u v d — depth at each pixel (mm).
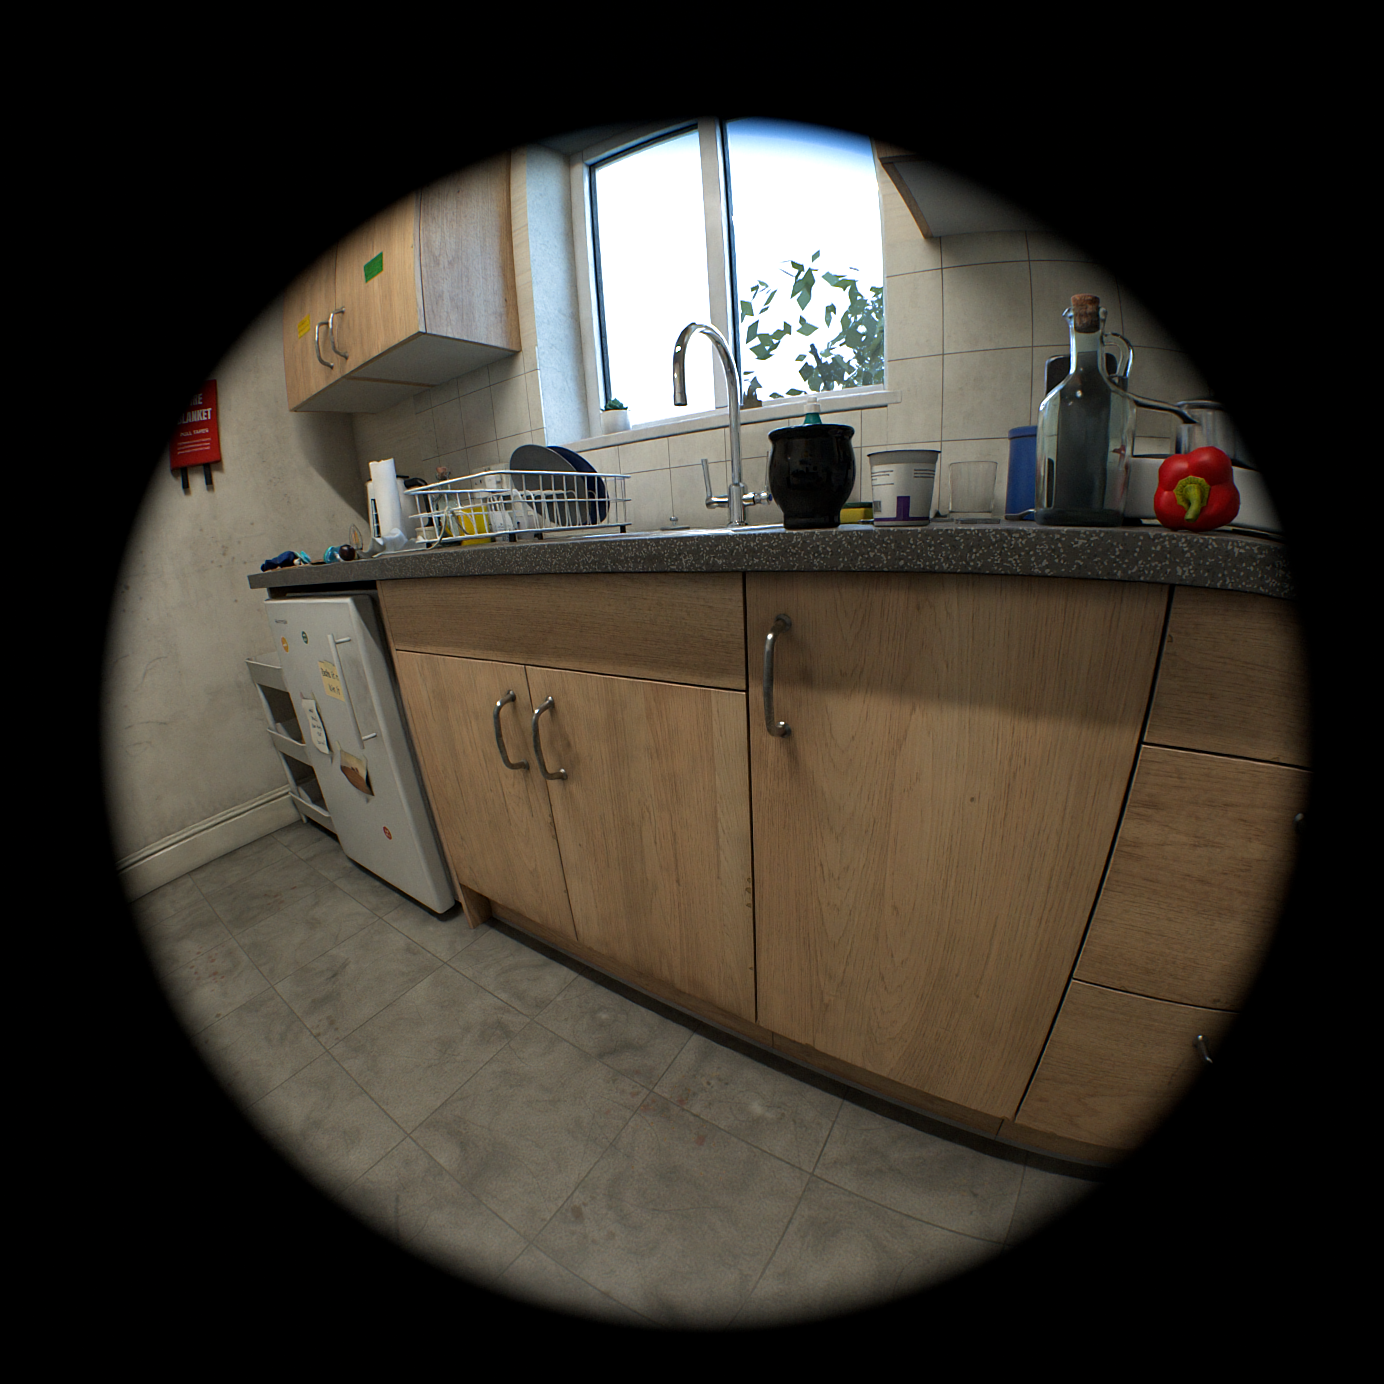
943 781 549
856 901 659
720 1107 854
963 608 483
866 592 525
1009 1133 732
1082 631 437
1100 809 475
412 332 1086
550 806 933
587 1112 853
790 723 622
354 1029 1008
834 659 567
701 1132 814
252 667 1586
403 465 1729
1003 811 526
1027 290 752
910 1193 692
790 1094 869
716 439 1130
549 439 1380
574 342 1388
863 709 569
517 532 915
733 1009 861
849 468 520
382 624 1093
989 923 574
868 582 521
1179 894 456
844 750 597
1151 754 436
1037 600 448
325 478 1777
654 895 864
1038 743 487
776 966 773
